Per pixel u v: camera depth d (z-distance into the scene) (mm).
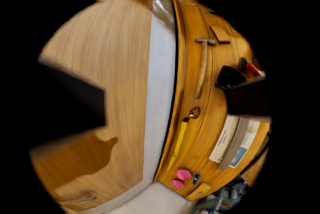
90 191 126
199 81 249
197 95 274
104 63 93
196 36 173
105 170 161
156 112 271
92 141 121
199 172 344
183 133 340
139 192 565
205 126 296
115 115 145
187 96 330
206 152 306
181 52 220
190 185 406
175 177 511
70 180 77
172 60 241
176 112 335
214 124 261
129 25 77
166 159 538
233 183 243
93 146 124
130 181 287
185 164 419
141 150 256
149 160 377
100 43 69
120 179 224
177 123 400
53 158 52
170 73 258
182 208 341
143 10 60
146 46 131
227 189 267
